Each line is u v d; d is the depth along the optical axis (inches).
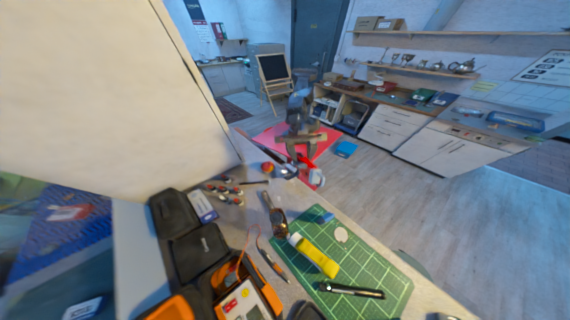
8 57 7.22
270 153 36.01
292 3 86.00
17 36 7.00
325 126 103.26
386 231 49.92
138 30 9.00
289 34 100.55
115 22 8.32
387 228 50.67
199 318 11.42
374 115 71.52
